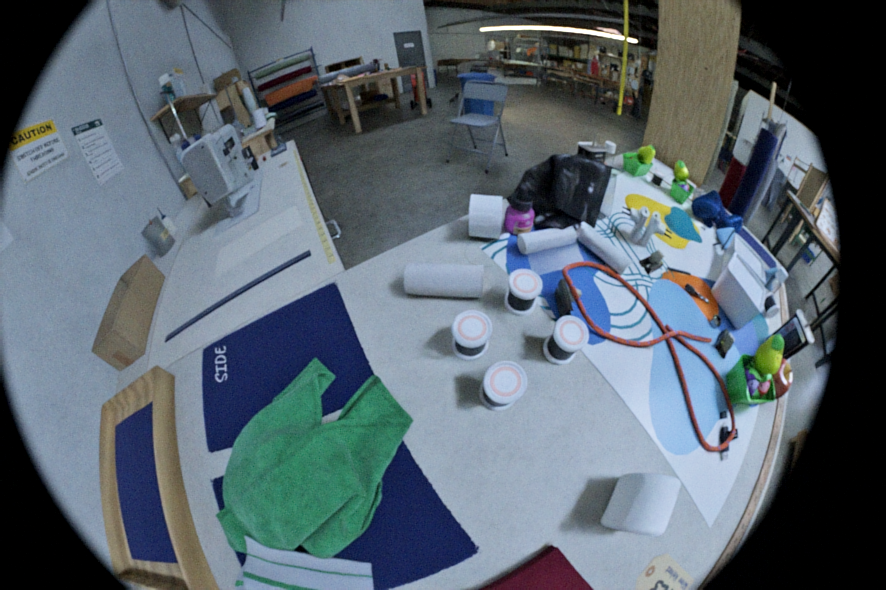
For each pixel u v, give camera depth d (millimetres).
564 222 363
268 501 148
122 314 295
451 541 144
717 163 2401
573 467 172
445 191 1935
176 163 945
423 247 417
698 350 188
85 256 264
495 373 223
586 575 72
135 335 321
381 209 1885
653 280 294
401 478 200
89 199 280
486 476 190
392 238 1636
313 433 209
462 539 144
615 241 363
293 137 4495
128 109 428
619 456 160
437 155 2447
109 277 366
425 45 5348
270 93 4289
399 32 4780
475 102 3116
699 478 82
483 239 411
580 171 343
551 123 3096
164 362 317
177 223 805
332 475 178
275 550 117
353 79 2900
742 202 357
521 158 2234
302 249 465
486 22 9927
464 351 269
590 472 161
